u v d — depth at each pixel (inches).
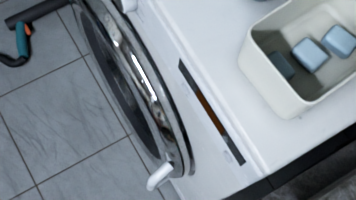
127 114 41.70
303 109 16.70
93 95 53.32
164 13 20.09
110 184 50.14
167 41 21.52
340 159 45.00
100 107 52.91
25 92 52.78
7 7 56.13
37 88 53.05
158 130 28.47
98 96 53.33
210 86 19.20
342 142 53.91
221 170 25.24
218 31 19.86
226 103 18.83
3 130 51.13
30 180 49.59
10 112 51.87
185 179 38.90
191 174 35.29
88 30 38.12
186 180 38.67
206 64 19.30
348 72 19.48
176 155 29.94
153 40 23.95
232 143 20.03
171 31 20.38
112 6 28.28
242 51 17.95
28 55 53.23
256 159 18.42
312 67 18.80
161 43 22.74
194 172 34.01
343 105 19.20
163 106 27.65
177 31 19.78
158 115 27.87
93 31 38.13
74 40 55.41
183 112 26.69
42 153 50.65
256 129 18.54
